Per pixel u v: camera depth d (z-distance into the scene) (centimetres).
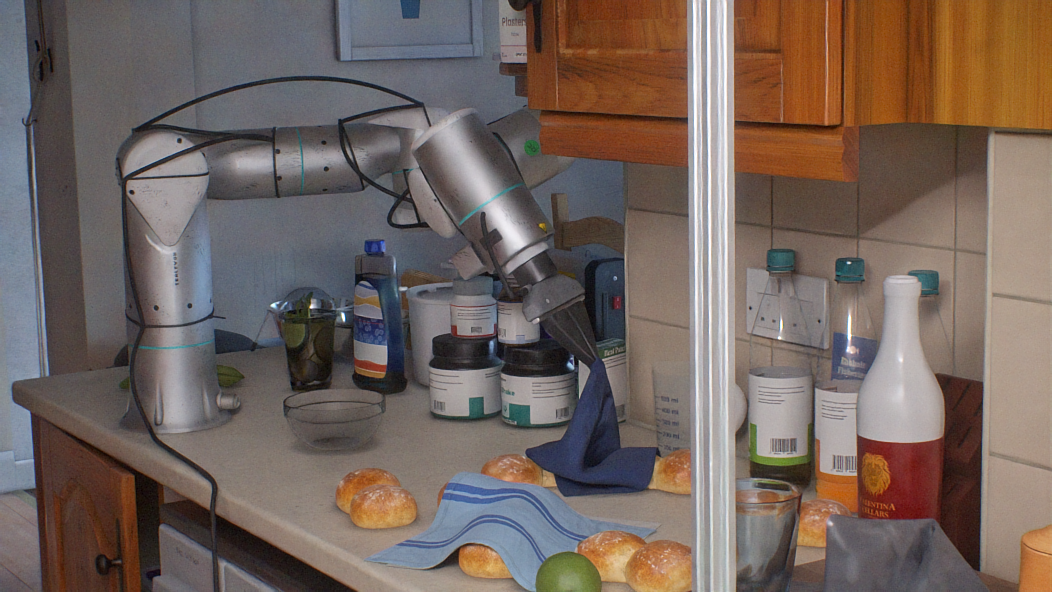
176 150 245.1
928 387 163.0
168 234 247.1
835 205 210.1
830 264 211.9
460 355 252.4
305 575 205.2
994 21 157.4
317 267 486.0
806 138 167.6
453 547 186.5
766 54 168.8
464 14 500.6
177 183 245.8
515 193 215.2
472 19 501.1
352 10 481.1
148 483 296.1
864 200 205.8
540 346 249.4
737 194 225.0
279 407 265.4
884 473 163.7
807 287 214.4
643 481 212.7
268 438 245.7
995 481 166.0
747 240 224.4
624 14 187.1
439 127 214.9
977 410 174.7
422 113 262.6
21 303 567.6
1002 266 162.5
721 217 103.2
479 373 252.7
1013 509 164.5
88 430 259.4
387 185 494.9
